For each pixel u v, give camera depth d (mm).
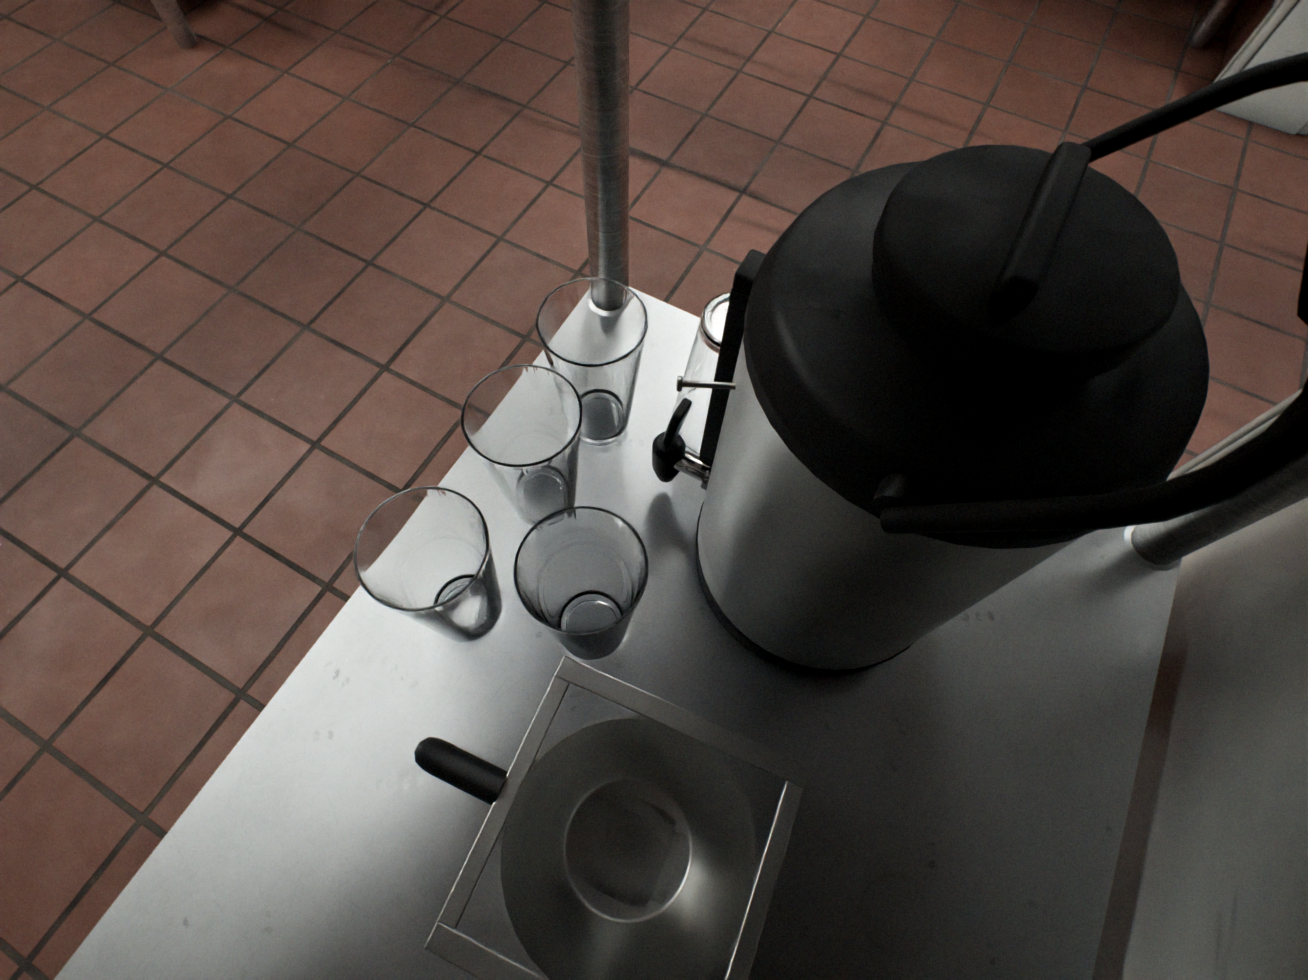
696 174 1205
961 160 296
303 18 1391
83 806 747
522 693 556
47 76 1297
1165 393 285
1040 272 248
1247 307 1090
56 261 1093
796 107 1291
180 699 799
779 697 558
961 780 532
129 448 945
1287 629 514
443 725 544
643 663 568
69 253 1101
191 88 1288
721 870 457
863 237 316
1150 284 266
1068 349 252
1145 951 495
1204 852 487
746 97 1302
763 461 349
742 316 384
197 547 882
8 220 1131
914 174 292
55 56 1324
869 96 1309
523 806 447
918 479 275
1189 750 550
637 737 477
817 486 316
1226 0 1310
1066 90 1326
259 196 1165
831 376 289
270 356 1017
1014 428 274
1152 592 603
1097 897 498
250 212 1148
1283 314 1084
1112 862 509
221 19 1385
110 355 1014
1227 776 501
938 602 372
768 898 409
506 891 416
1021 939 486
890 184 338
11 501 907
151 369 1004
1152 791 567
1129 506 201
